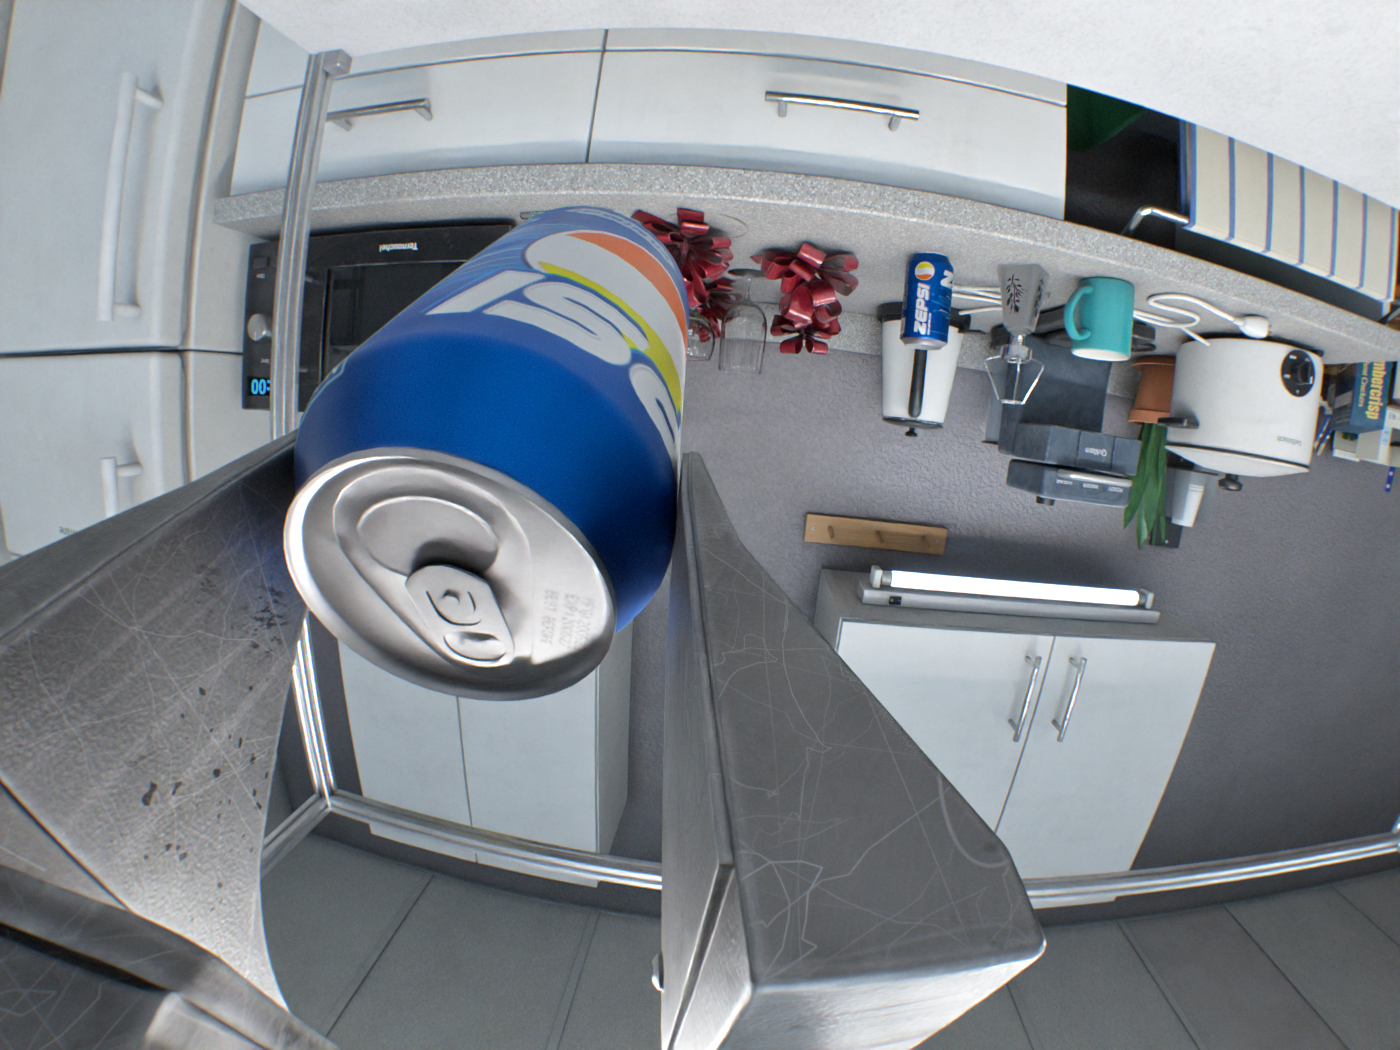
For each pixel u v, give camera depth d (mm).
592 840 1035
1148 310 693
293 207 396
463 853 1063
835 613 997
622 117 566
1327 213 487
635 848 1408
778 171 573
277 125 571
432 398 61
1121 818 988
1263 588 1206
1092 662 925
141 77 487
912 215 552
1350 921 1214
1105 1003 1129
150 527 50
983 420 1169
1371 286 498
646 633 1287
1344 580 1190
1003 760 967
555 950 1289
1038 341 888
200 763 57
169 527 52
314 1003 951
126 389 571
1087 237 545
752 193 556
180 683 55
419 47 550
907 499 1208
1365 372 830
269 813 1366
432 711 997
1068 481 812
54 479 604
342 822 1462
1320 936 1189
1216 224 504
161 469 598
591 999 1155
